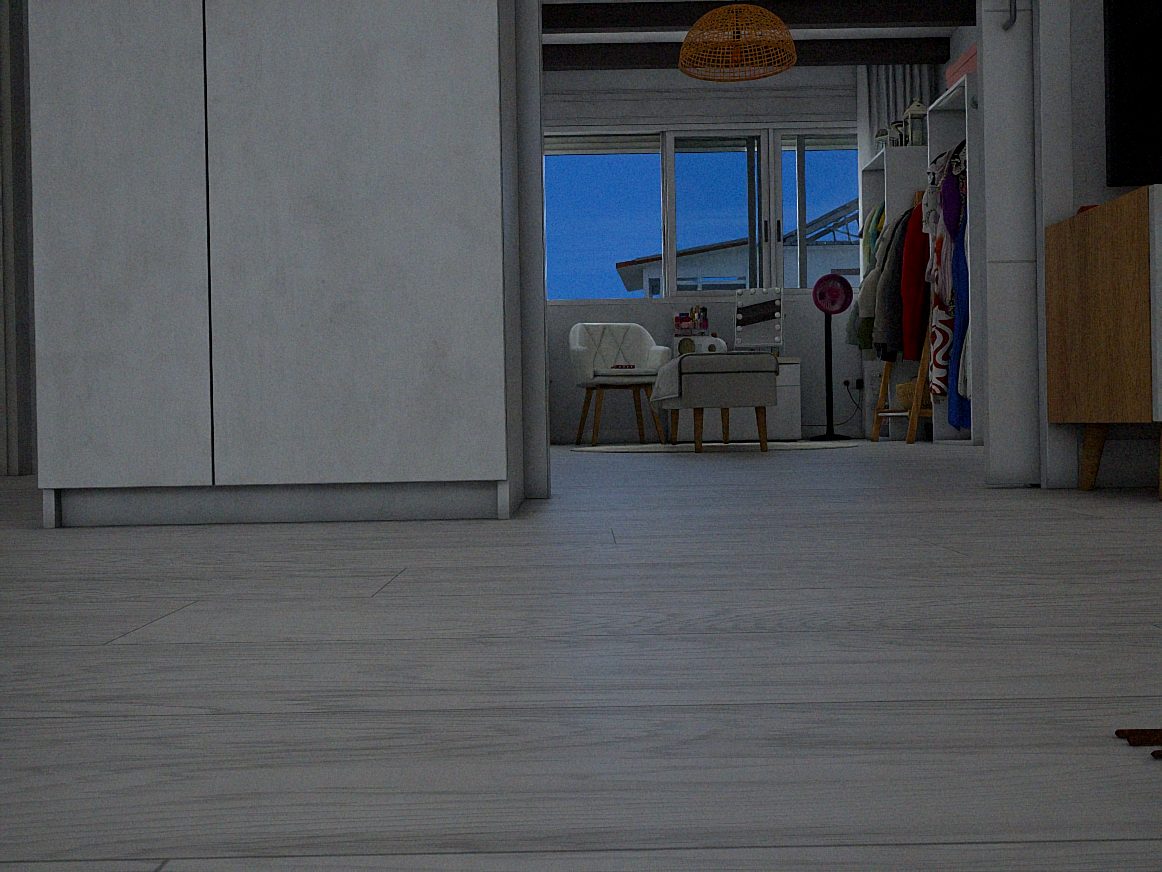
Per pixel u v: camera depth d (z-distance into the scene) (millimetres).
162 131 1690
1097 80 2176
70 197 1690
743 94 7660
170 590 1019
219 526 1682
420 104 1691
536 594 954
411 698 598
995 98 2209
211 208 1691
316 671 669
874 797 429
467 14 1691
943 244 5614
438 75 1691
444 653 715
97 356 1692
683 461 4003
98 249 1691
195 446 1692
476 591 978
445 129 1691
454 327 1693
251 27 1690
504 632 783
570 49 7332
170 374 1692
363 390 1693
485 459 1693
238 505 1734
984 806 417
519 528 1559
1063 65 2166
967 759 474
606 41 7304
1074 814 407
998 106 2209
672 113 7660
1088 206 2046
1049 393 2155
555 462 4147
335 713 570
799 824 402
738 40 5701
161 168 1691
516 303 2019
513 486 1828
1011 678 618
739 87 7670
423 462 1693
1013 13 2166
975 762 470
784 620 809
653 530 1494
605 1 6609
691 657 689
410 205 1692
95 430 1692
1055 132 2167
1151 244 1766
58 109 1690
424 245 1692
